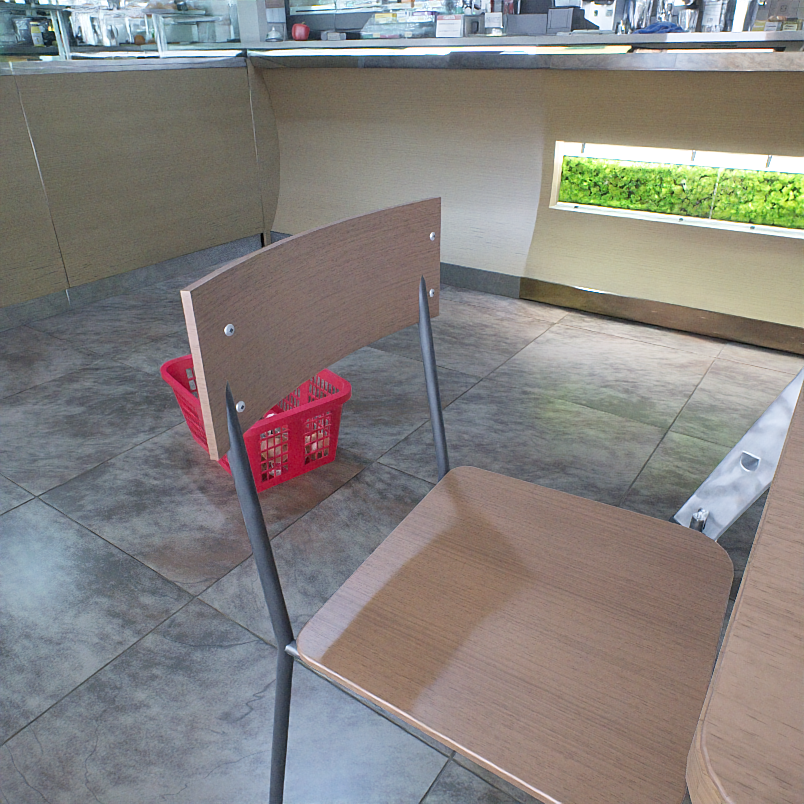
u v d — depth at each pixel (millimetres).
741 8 2613
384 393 2093
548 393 2080
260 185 3434
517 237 2836
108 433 1892
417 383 2153
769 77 2084
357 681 610
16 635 1239
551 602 694
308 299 661
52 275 2665
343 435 1868
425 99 2839
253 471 1581
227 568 1393
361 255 718
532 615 678
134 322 2666
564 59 2352
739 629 276
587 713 578
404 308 805
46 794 973
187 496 1620
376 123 3058
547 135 2627
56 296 2737
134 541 1474
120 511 1570
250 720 1077
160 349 2422
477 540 782
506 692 597
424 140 2958
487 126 2752
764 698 247
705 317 2439
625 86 2347
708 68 2132
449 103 2787
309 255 646
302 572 1380
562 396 2061
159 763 1014
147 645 1215
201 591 1335
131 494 1630
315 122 3259
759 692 249
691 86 2229
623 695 593
